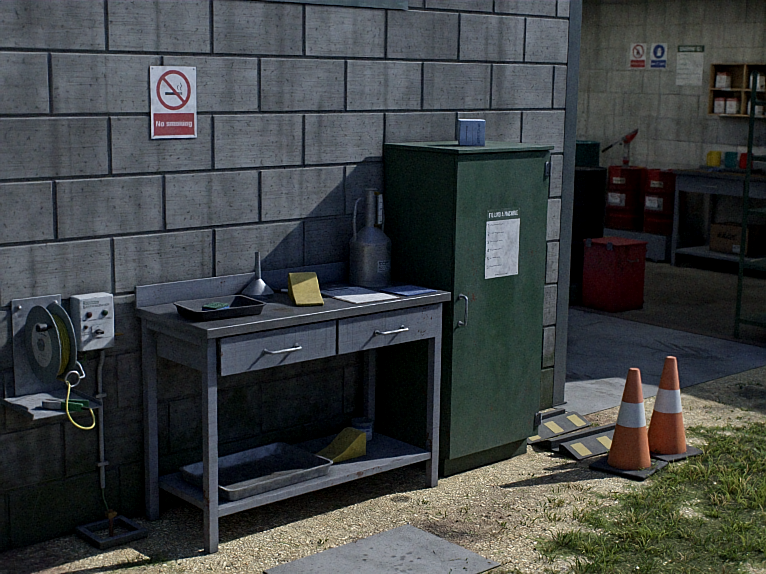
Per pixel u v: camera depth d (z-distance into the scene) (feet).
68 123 13.905
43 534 14.487
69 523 14.703
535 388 17.860
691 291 32.135
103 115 14.212
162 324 14.306
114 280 14.629
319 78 16.254
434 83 17.695
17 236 13.695
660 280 33.791
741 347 25.547
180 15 14.680
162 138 14.769
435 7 17.480
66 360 13.376
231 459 15.733
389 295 15.749
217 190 15.422
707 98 37.198
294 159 16.177
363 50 16.697
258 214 15.940
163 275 15.073
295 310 14.736
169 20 14.589
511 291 17.172
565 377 22.761
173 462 15.600
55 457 14.441
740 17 36.025
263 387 16.408
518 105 18.984
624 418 17.329
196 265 15.380
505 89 18.731
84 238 14.286
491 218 16.660
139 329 14.957
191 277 15.357
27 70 13.480
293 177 16.211
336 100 16.510
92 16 13.907
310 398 17.002
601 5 39.871
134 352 14.964
